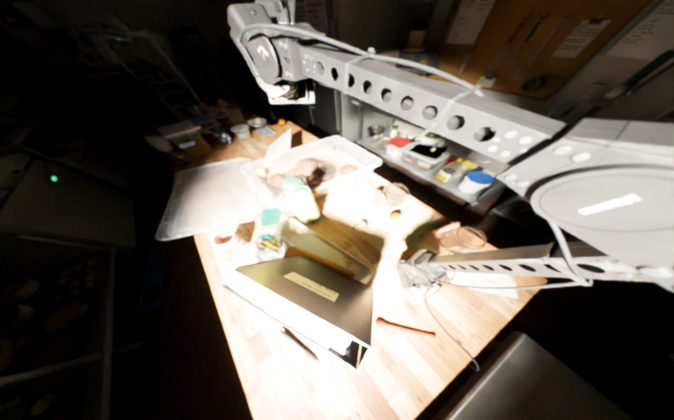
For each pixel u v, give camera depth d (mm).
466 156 1293
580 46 1027
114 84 2848
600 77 1075
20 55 2283
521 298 500
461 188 1593
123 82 2897
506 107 135
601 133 100
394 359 427
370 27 1399
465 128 145
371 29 1414
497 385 397
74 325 1009
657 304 1157
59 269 1272
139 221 1836
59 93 2663
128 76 3089
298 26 206
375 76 166
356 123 2170
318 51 196
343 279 477
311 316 258
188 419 921
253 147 1120
